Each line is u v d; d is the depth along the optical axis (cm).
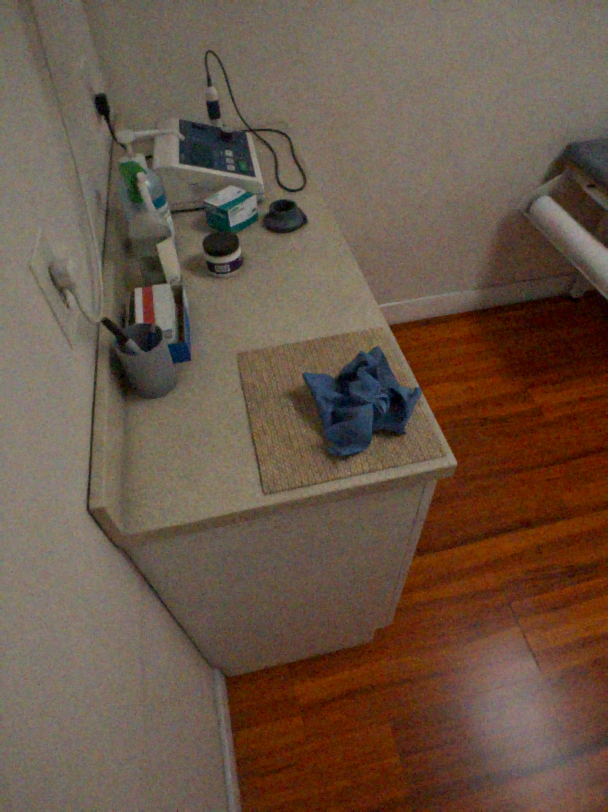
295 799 113.4
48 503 47.8
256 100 140.5
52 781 37.6
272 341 85.6
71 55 94.4
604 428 178.1
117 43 123.2
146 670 68.1
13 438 43.2
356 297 92.4
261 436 72.4
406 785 114.4
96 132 106.1
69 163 79.2
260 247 103.9
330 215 111.2
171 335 80.5
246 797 113.9
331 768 117.1
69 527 51.8
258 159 130.4
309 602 100.5
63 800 38.5
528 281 215.6
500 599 141.2
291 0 124.6
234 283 96.3
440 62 143.3
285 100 142.2
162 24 122.4
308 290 94.2
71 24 99.2
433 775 115.5
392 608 116.7
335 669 131.1
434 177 170.6
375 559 91.2
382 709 124.8
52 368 55.7
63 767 39.8
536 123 163.6
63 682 43.1
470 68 146.3
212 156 113.1
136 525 64.3
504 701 124.8
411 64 142.1
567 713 122.4
